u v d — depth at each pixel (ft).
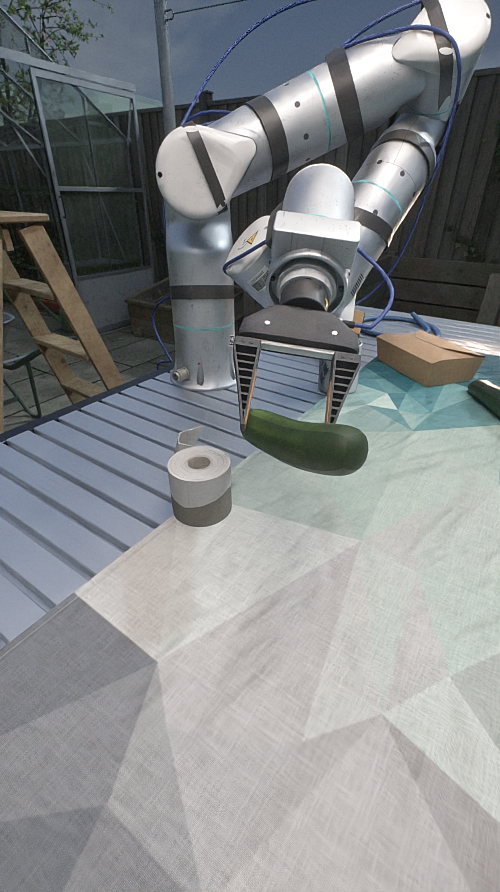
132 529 1.588
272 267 1.539
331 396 1.333
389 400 2.612
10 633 1.209
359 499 1.756
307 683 1.091
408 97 1.958
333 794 0.890
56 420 2.371
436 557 1.479
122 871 0.785
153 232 13.749
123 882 0.772
